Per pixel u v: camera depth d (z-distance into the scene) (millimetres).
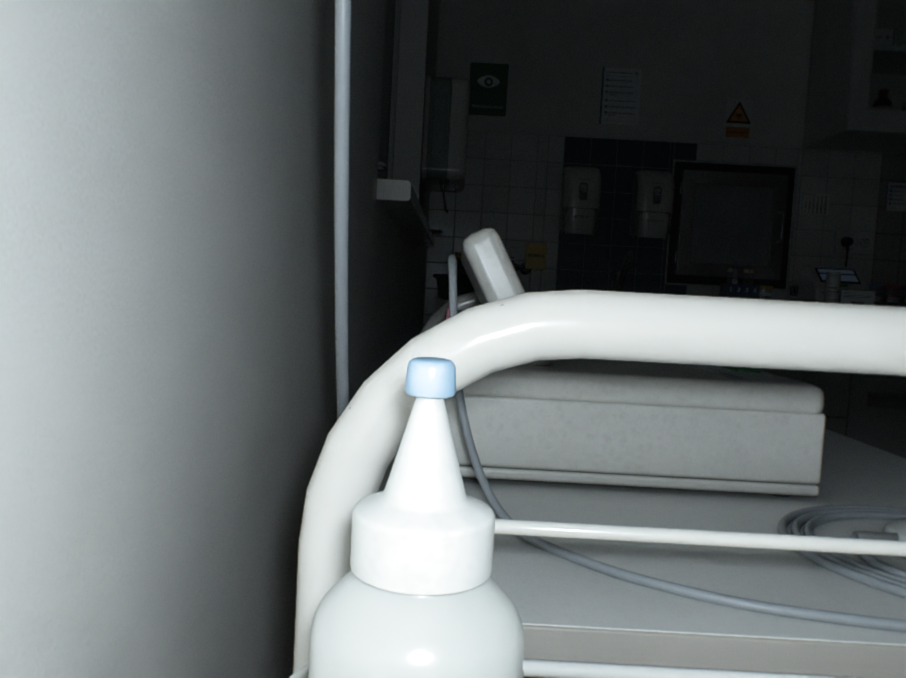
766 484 511
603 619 307
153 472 323
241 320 444
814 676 267
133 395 298
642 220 2840
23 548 226
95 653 277
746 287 2400
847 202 2929
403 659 177
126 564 300
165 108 315
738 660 298
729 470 510
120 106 274
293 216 567
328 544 270
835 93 2686
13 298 214
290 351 582
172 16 317
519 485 514
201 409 381
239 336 441
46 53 224
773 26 2896
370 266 1082
